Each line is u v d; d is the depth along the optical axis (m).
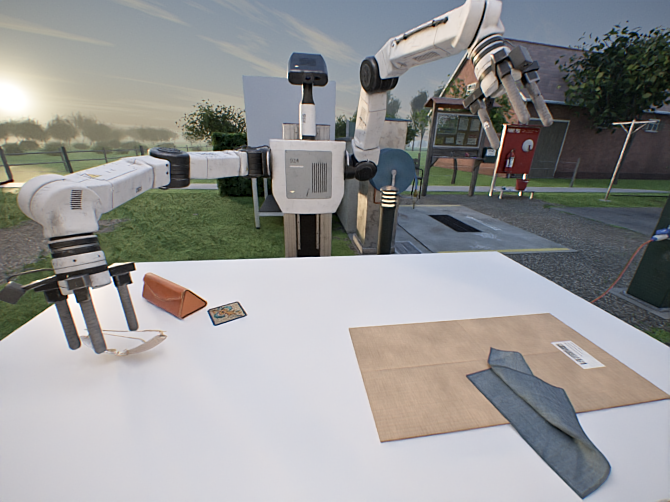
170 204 4.874
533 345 0.576
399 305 0.714
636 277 2.205
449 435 0.395
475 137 6.227
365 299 0.737
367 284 0.816
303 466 0.352
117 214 4.179
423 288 0.803
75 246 0.447
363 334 0.595
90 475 0.332
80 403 0.423
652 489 0.334
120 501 0.310
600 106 14.666
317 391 0.460
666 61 11.208
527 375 0.482
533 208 5.548
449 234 3.709
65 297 0.480
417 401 0.443
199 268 0.882
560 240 3.630
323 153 1.109
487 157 6.296
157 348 0.541
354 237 3.296
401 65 0.782
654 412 0.436
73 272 0.444
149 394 0.443
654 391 0.471
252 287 0.779
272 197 4.552
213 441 0.377
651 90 12.039
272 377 0.484
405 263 0.969
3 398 0.425
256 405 0.432
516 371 0.488
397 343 0.571
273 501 0.316
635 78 12.430
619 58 14.751
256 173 1.114
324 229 1.430
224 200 5.356
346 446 0.377
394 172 2.459
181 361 0.512
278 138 3.329
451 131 6.100
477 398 0.451
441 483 0.338
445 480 0.341
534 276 0.900
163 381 0.468
